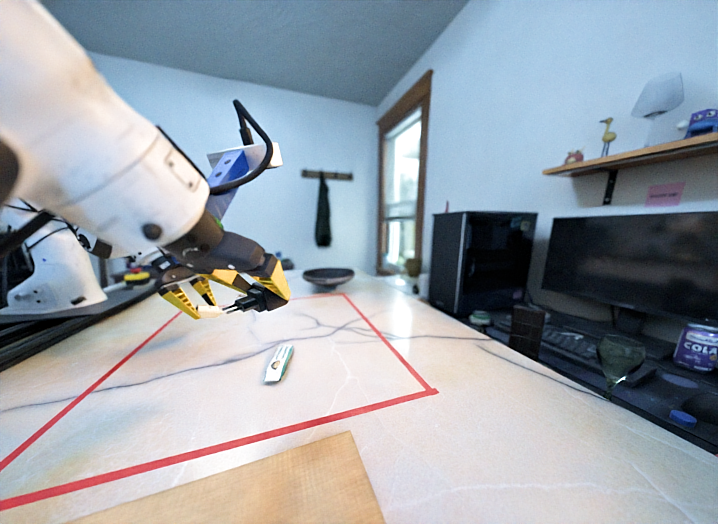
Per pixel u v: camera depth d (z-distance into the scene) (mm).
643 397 520
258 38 1665
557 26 1006
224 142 2197
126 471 261
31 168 114
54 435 308
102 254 484
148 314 742
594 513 220
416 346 530
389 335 586
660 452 278
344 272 1123
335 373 434
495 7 1256
